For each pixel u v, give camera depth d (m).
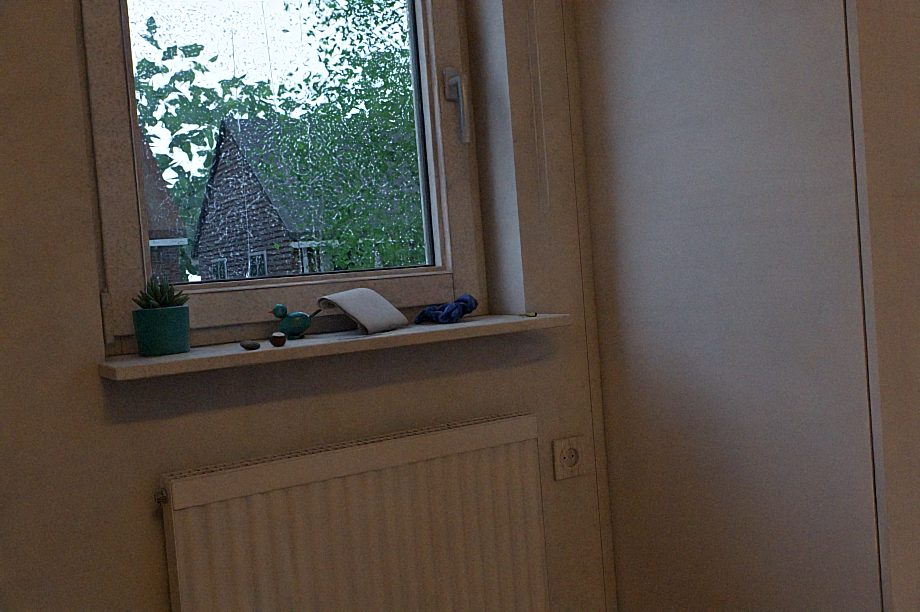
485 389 1.785
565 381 1.887
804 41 1.439
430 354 1.722
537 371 1.850
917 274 1.446
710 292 1.651
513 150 1.825
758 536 1.605
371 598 1.552
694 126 1.650
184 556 1.390
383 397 1.670
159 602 1.460
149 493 1.454
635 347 1.834
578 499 1.902
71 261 1.397
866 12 1.372
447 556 1.625
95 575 1.411
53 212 1.384
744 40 1.539
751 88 1.535
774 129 1.502
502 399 1.806
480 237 1.937
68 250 1.395
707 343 1.668
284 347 1.439
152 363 1.333
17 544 1.355
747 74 1.539
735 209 1.586
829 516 1.475
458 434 1.638
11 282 1.354
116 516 1.427
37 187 1.373
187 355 1.424
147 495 1.452
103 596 1.416
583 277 1.914
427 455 1.605
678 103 1.679
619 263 1.854
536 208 1.853
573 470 1.882
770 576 1.589
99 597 1.413
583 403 1.911
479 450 1.665
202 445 1.498
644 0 1.730
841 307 1.423
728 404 1.638
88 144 1.533
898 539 1.401
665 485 1.794
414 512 1.597
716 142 1.610
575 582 1.896
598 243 1.904
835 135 1.407
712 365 1.662
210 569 1.410
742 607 1.650
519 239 1.833
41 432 1.373
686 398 1.725
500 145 1.861
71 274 1.397
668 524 1.796
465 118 1.830
